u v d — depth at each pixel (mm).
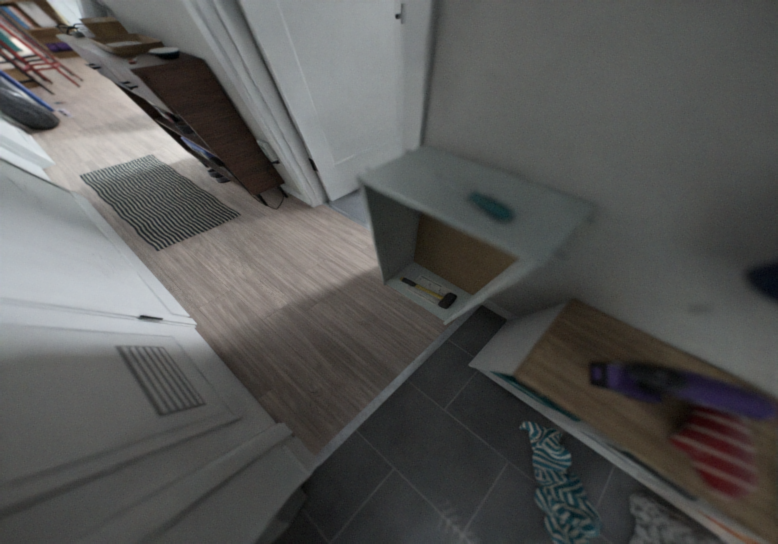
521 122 387
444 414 846
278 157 1202
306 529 674
